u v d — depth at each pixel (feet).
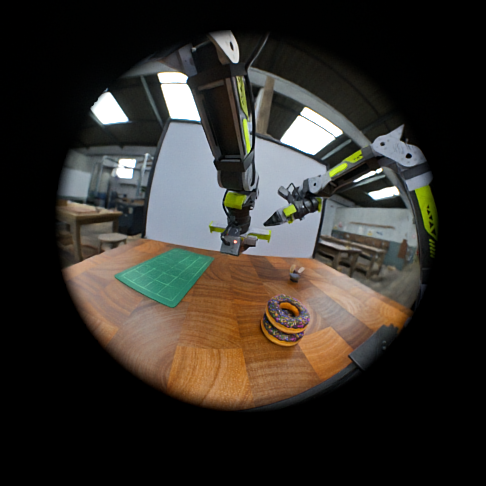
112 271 0.758
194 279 1.145
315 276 1.685
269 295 1.118
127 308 0.507
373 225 13.854
